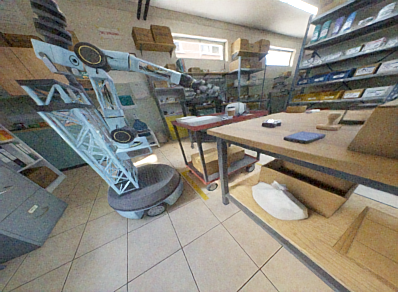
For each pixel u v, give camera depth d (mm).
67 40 593
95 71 561
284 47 3555
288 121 551
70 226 916
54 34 554
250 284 526
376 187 217
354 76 1309
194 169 1205
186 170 1496
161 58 2245
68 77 674
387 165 190
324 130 379
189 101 1692
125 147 761
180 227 808
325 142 295
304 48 1557
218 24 2421
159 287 549
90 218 966
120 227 859
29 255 749
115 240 775
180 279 567
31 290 591
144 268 621
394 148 199
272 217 636
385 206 622
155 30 1849
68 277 623
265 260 596
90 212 1027
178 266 613
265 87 3929
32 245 758
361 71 1259
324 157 236
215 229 768
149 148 794
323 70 1703
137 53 2053
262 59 3367
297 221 602
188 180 1294
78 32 1662
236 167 1150
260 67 2923
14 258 742
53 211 980
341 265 437
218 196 1029
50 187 1404
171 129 2612
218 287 528
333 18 1401
